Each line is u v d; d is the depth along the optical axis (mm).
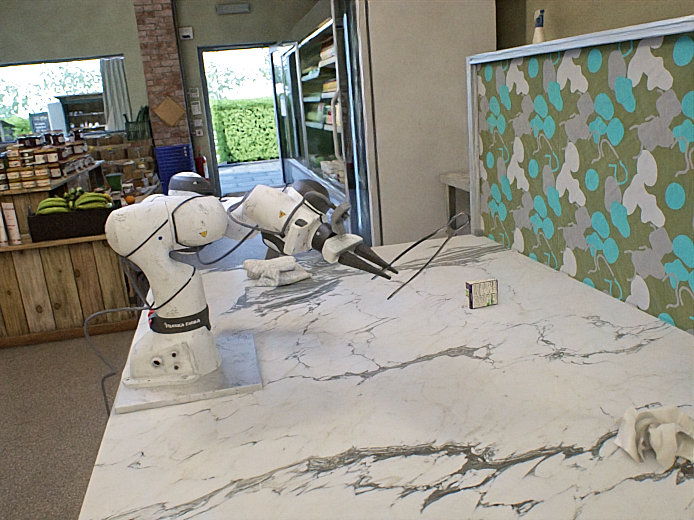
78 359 3363
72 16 7443
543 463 946
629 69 1443
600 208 1636
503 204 2203
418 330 1518
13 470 2320
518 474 925
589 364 1262
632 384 1164
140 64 7754
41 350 3536
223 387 1258
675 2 2128
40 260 3569
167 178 7484
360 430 1086
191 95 7964
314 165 6309
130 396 1249
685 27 1216
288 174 8742
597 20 2582
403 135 3155
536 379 1218
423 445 1023
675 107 1315
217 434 1109
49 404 2850
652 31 1310
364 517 858
